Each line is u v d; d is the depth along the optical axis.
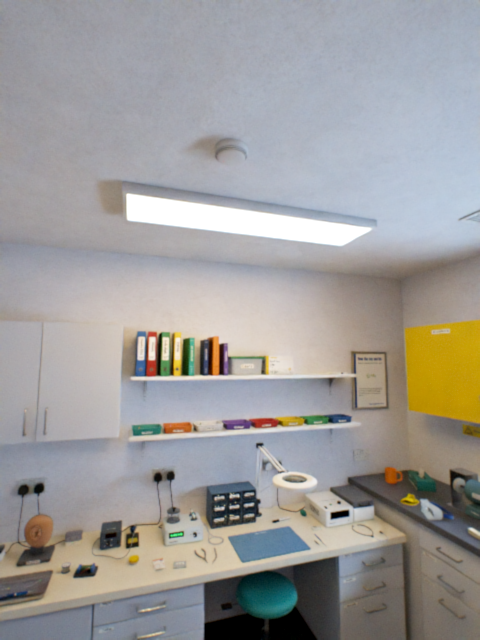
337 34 0.721
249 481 2.338
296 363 2.540
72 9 0.669
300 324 2.584
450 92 0.876
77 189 1.393
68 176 1.293
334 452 2.559
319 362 2.600
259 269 2.528
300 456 2.472
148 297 2.260
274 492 2.384
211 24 0.700
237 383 2.385
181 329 2.305
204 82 0.850
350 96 0.894
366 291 2.802
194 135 1.054
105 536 1.818
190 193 1.403
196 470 2.238
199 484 2.234
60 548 1.823
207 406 2.304
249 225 1.656
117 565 1.677
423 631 1.877
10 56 0.774
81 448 2.046
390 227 1.786
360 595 1.874
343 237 1.814
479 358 1.943
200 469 2.246
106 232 1.871
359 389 2.675
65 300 2.104
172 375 2.135
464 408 2.019
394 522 2.126
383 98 0.899
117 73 0.823
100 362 1.851
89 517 2.019
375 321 2.799
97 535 1.963
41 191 1.409
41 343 1.776
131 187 1.331
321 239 1.846
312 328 2.612
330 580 1.922
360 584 1.881
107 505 2.056
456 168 1.228
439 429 2.501
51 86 0.862
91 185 1.361
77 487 2.017
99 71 0.817
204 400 2.302
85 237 1.948
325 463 2.527
